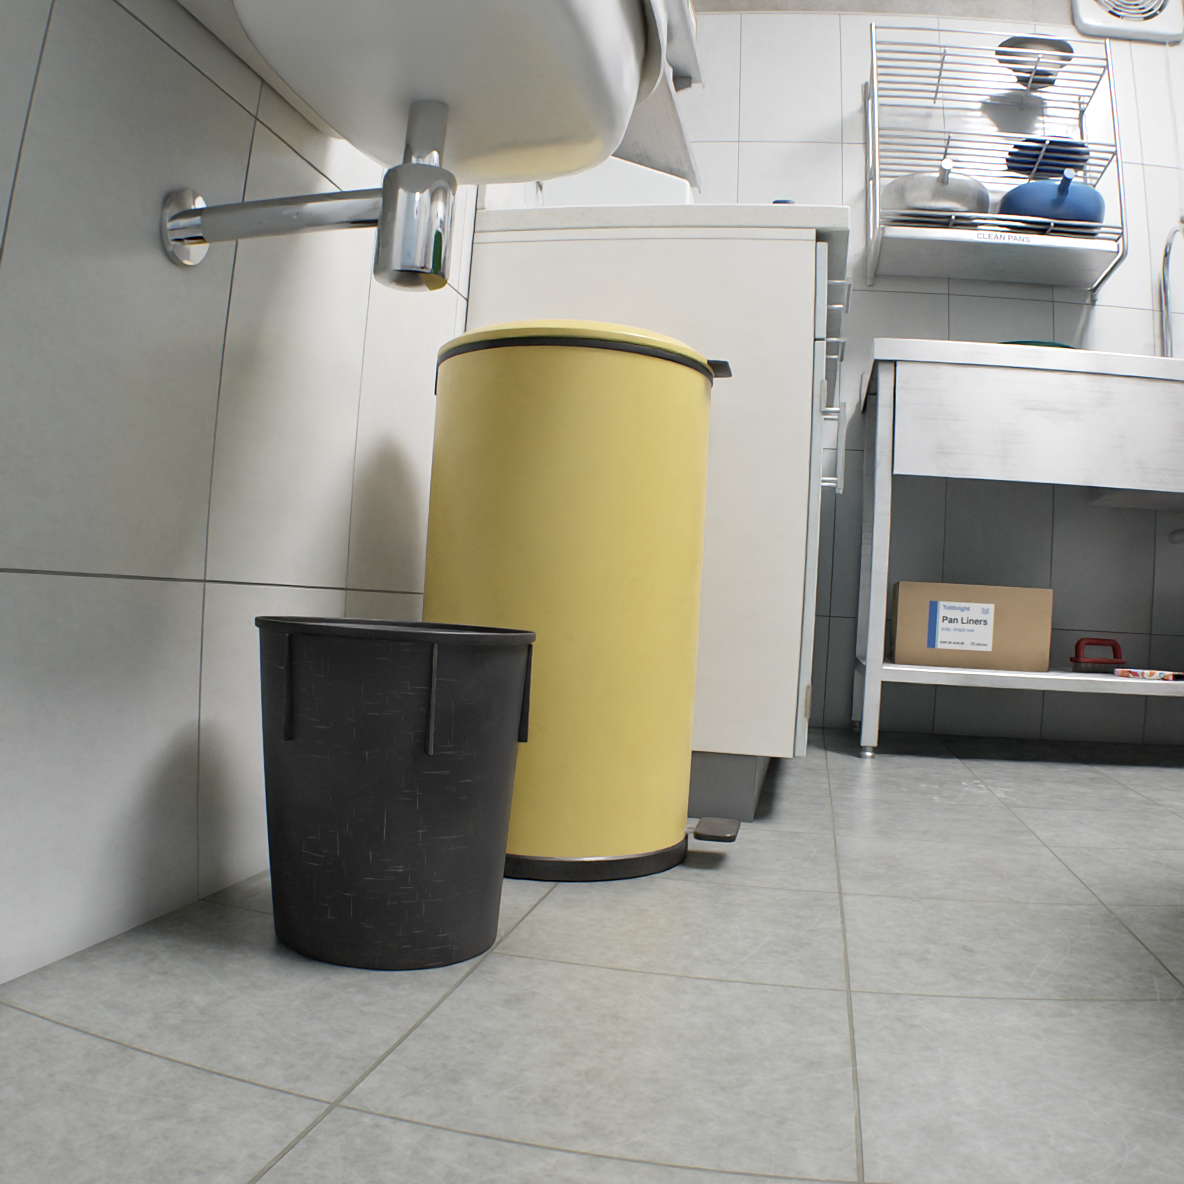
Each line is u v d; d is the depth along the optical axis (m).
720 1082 0.600
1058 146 2.299
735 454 1.428
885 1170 0.485
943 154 2.444
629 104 0.819
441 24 0.624
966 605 2.217
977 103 2.618
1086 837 1.348
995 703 2.604
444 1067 0.599
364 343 1.180
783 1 2.743
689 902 1.010
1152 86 2.508
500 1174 0.474
